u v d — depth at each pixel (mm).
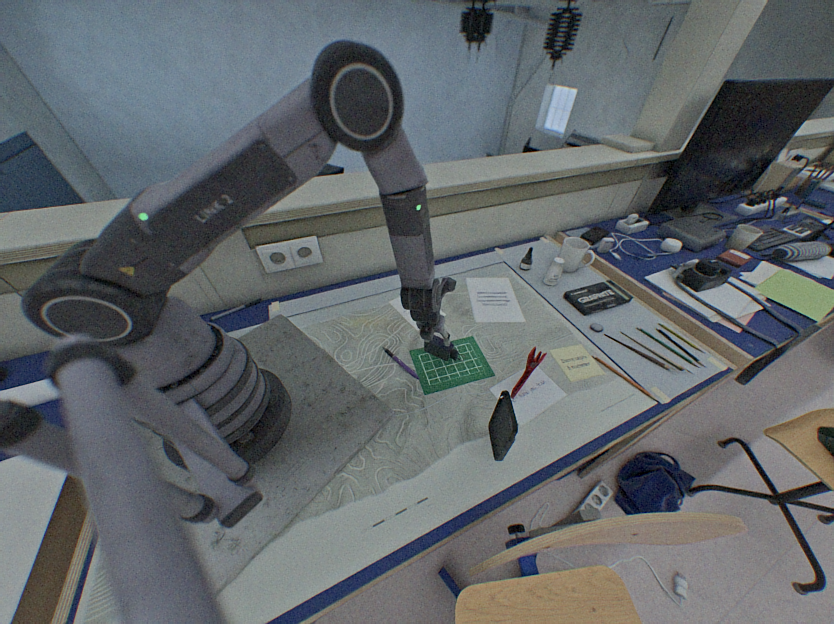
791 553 1067
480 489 516
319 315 817
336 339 755
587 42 7278
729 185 1318
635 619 570
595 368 714
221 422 442
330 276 903
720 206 1464
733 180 1303
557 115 8996
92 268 279
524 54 9067
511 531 701
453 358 703
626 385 682
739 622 935
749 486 1225
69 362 139
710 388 853
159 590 71
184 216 276
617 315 854
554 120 9139
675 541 452
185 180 263
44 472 514
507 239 1127
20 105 5421
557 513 1134
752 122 1077
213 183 266
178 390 379
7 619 387
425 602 945
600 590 601
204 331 413
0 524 459
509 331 795
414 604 941
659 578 1005
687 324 863
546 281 943
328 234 816
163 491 96
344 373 660
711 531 391
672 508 1094
